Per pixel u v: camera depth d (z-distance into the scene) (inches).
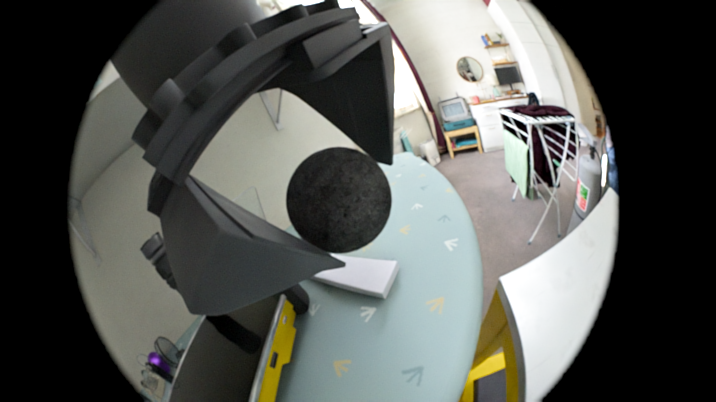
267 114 14.76
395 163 15.34
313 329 4.55
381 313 4.19
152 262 4.27
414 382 2.09
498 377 6.05
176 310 6.65
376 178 3.49
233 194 12.00
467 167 73.20
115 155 3.32
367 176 3.38
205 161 10.20
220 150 11.20
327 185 3.19
